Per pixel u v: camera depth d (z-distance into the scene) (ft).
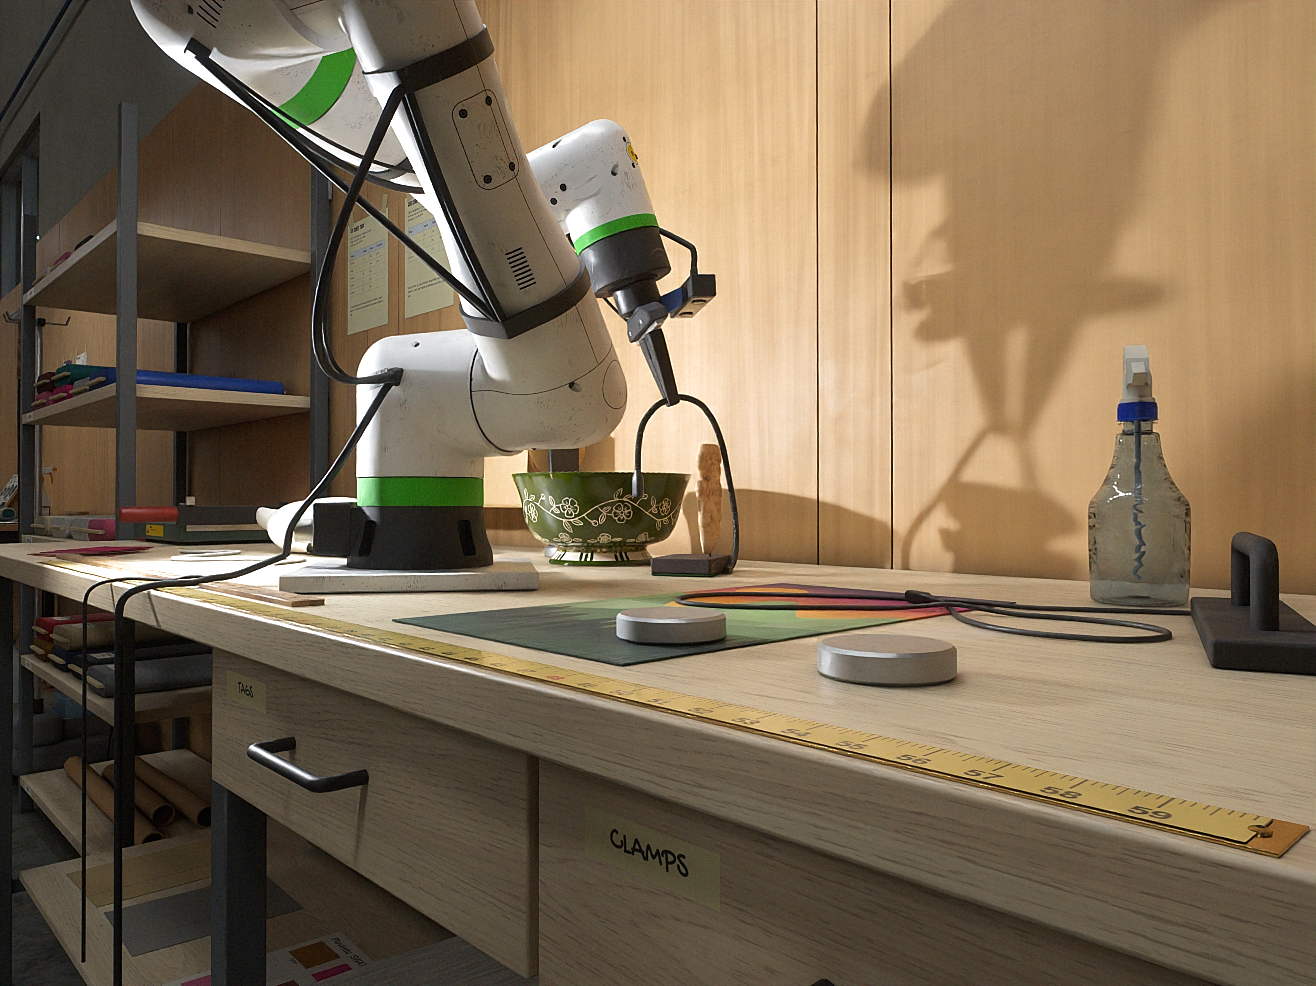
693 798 1.248
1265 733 1.197
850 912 1.144
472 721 1.643
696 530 4.930
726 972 1.292
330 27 2.459
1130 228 3.359
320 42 2.503
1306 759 1.077
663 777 1.290
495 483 5.400
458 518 3.268
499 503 5.358
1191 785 0.980
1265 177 3.054
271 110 2.821
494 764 1.710
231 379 8.340
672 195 5.079
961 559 3.829
